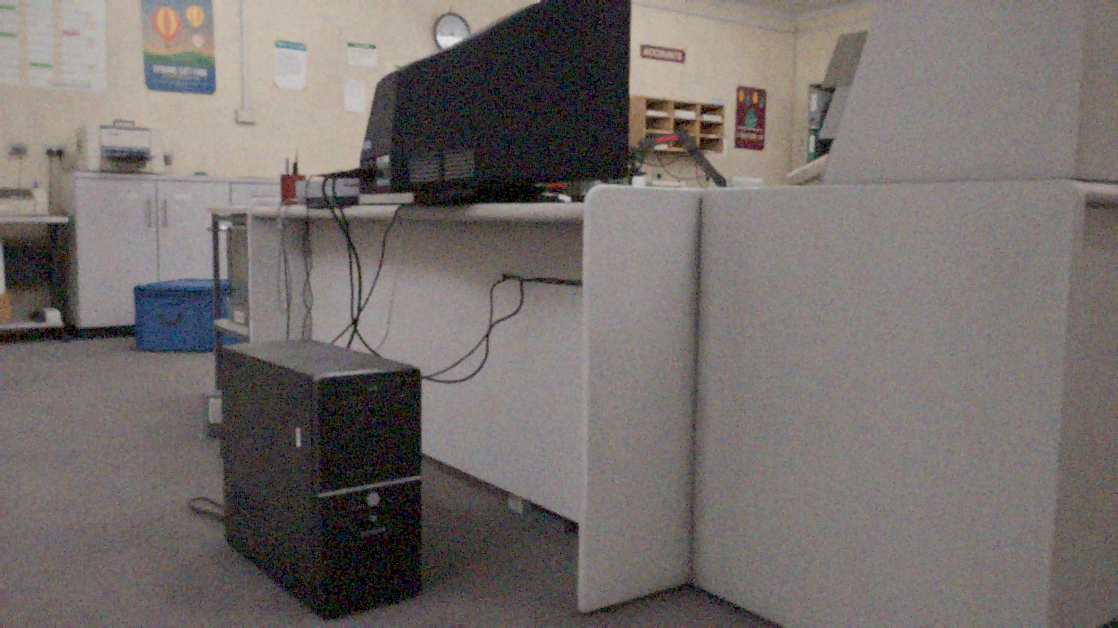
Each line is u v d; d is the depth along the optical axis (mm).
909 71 1352
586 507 1601
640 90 7821
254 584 1750
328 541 1574
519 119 1863
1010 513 1240
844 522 1460
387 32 6487
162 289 4664
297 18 6120
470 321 2266
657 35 7875
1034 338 1203
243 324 3296
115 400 3460
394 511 1648
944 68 1307
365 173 1952
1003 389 1240
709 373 1687
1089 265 1230
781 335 1546
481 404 2242
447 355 2368
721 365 1661
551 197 1769
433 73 1846
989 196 1244
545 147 1872
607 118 1894
